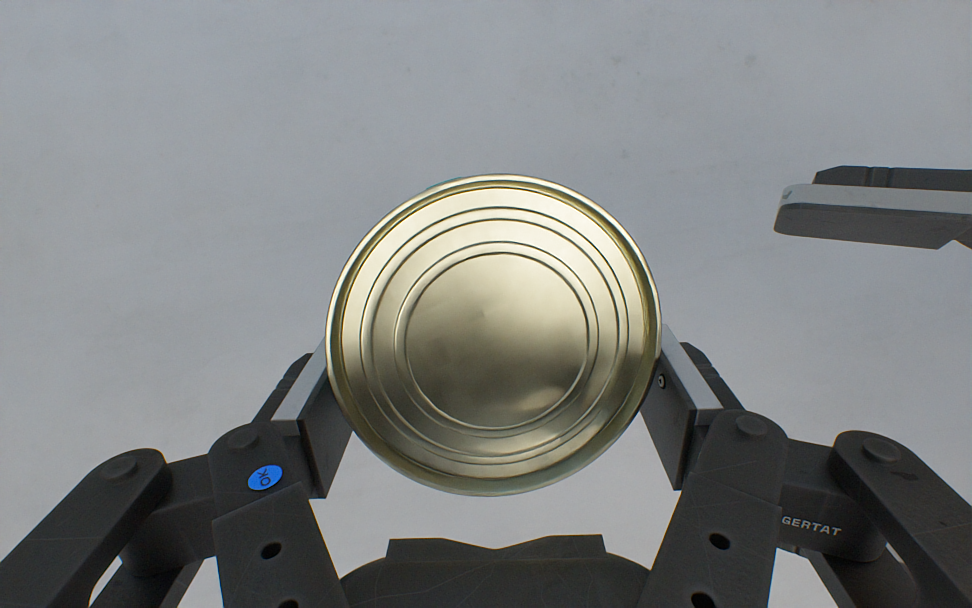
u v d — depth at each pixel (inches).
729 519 2.41
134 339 15.22
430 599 2.33
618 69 16.50
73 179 15.55
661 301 15.91
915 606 2.49
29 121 15.65
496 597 2.33
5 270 15.25
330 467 4.11
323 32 16.23
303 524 2.47
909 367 16.02
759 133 16.49
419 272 3.86
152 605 3.09
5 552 14.59
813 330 16.01
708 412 3.56
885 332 16.09
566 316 4.11
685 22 16.72
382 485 15.13
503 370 4.17
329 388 4.14
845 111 16.66
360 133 16.00
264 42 16.13
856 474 2.90
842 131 16.60
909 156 16.61
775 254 16.17
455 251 3.85
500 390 4.21
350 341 3.93
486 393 4.20
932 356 16.08
